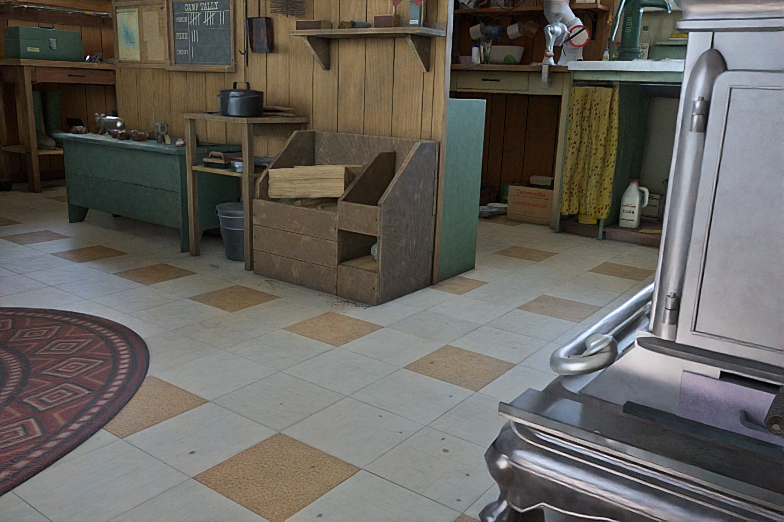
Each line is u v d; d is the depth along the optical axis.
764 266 0.796
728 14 0.798
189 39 3.152
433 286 2.585
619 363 0.949
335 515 1.178
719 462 0.827
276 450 1.381
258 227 2.594
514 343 2.026
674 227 0.864
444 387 1.706
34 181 4.284
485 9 4.065
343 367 1.804
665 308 0.873
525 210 3.925
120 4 3.401
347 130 2.709
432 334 2.074
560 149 3.664
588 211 3.464
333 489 1.254
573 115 3.423
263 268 2.619
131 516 1.154
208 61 3.102
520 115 4.293
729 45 0.810
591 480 0.930
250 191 2.623
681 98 0.848
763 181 0.781
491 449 1.035
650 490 0.892
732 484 0.769
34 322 2.033
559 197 3.630
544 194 3.840
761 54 0.792
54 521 1.133
